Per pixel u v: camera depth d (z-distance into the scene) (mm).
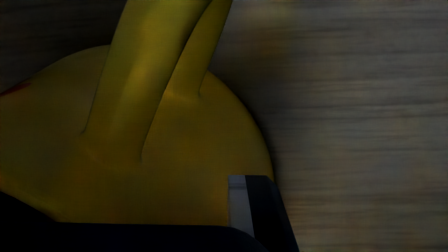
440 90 177
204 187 135
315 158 191
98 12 190
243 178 119
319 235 198
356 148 187
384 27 175
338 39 179
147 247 55
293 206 197
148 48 98
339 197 193
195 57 145
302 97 186
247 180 118
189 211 124
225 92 177
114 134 110
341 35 178
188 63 147
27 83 150
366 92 182
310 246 200
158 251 54
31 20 196
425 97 179
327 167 191
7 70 202
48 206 95
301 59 183
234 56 186
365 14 175
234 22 183
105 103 107
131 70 101
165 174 125
